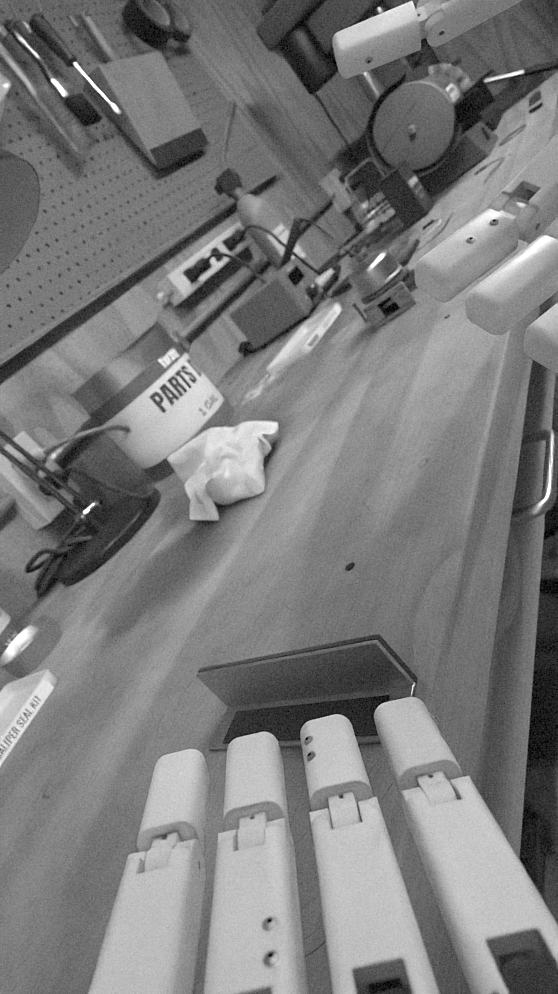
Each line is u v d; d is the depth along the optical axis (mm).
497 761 328
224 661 345
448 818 114
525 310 163
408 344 577
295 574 369
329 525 390
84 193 1116
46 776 384
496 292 161
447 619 251
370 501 377
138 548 661
